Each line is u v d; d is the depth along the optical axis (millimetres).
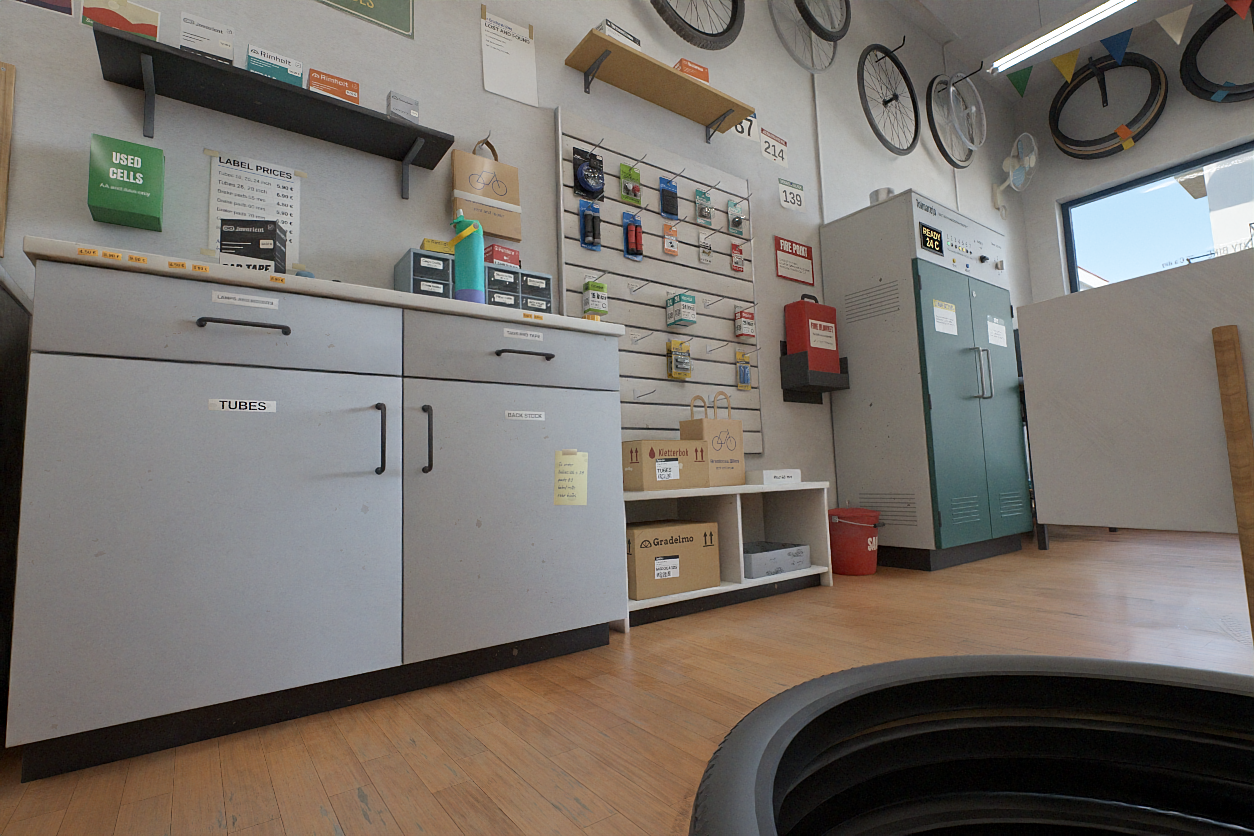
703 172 2634
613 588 1595
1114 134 4259
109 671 991
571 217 2192
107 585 1000
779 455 2795
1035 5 3943
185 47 1455
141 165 1393
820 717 528
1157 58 4242
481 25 2081
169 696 1034
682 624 1859
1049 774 588
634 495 1827
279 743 1095
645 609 1883
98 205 1340
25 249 970
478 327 1440
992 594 2133
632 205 2384
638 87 2426
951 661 555
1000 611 1885
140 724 1067
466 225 1484
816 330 2827
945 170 4126
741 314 2614
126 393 1039
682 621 1896
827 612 1950
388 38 1881
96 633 986
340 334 1255
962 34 4187
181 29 1454
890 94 3770
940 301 2804
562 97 2258
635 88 2431
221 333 1130
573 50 2224
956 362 2839
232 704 1148
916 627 1732
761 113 2970
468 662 1425
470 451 1398
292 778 961
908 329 2736
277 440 1168
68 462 987
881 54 3752
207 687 1066
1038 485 400
